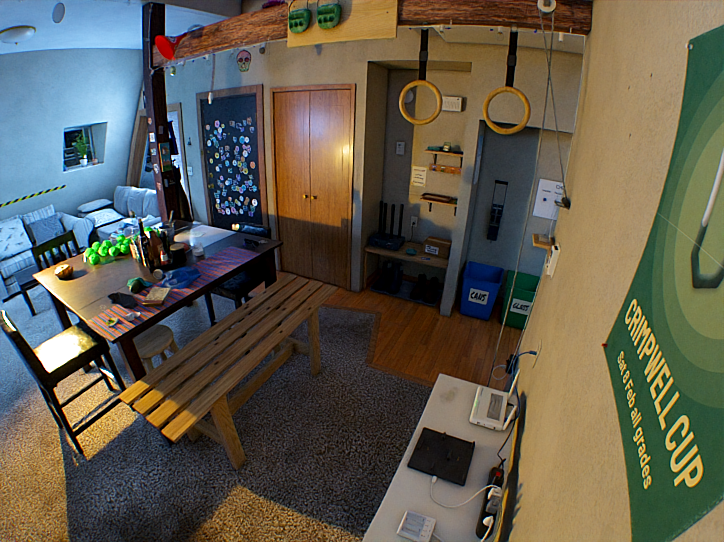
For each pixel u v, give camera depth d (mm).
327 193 3246
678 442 254
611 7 733
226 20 1772
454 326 3042
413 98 2975
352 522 1421
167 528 1253
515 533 696
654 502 249
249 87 3121
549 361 1040
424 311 3265
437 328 3008
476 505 853
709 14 240
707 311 269
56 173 3548
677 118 383
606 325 602
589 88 1085
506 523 818
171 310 1628
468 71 2654
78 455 1490
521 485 842
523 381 1436
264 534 1322
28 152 2948
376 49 2469
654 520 233
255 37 1744
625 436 381
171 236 2201
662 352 352
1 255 2872
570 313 928
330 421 2026
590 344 673
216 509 1405
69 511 1161
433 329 2992
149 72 2225
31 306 2649
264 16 1661
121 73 3428
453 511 840
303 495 1544
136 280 1659
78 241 3684
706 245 291
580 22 1060
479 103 2319
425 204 3366
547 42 1766
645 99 520
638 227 526
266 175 3489
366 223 3325
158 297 1559
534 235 1609
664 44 406
